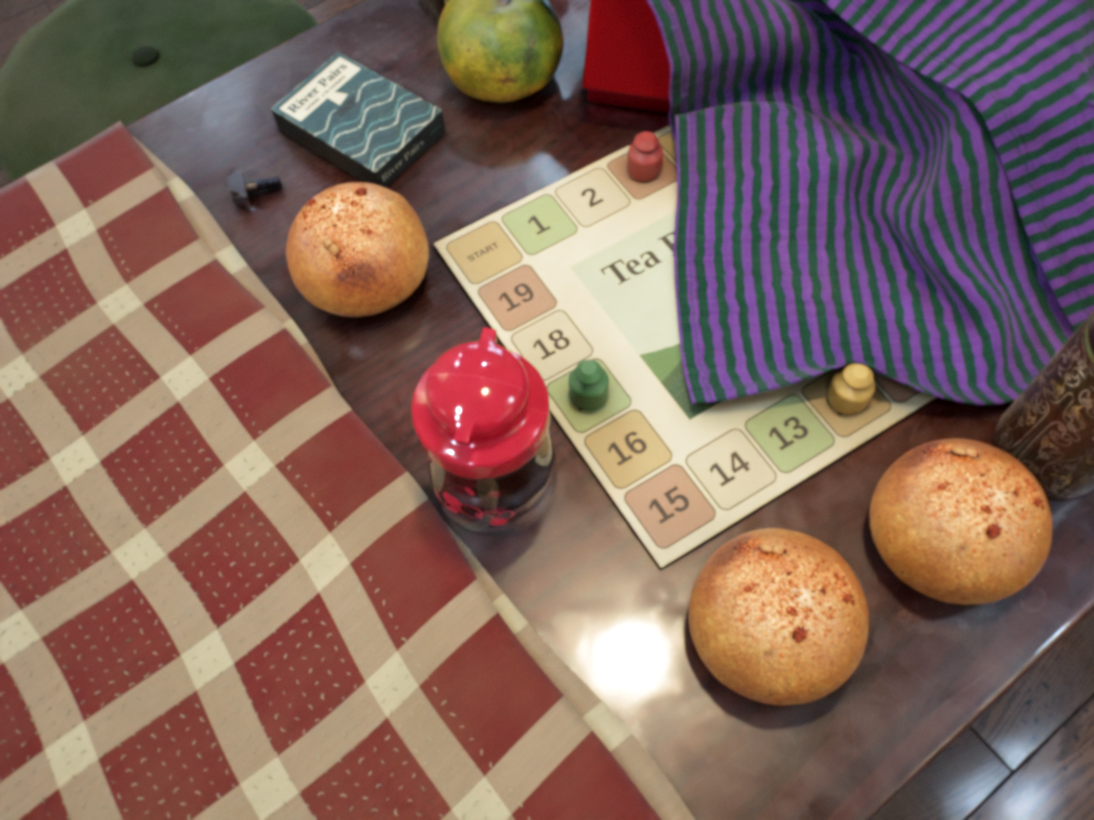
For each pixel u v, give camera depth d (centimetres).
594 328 52.7
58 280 55.3
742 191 55.8
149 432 50.3
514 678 43.2
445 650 44.0
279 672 44.0
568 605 45.8
